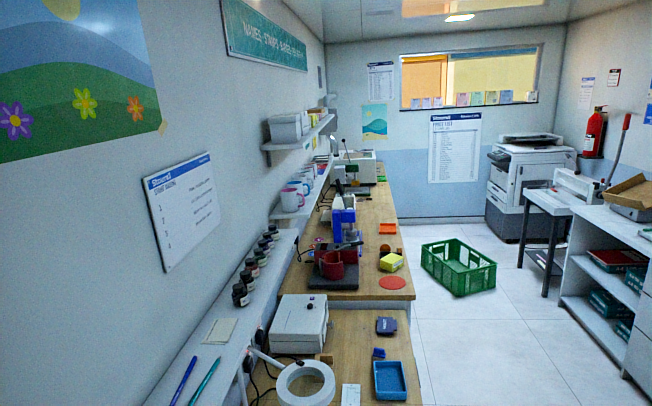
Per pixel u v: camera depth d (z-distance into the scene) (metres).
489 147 4.205
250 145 1.362
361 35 3.552
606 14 3.118
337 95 4.175
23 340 0.452
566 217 2.692
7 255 0.435
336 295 1.635
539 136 3.936
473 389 2.118
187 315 0.856
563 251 3.236
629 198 2.173
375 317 1.555
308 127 1.793
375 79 4.073
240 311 0.945
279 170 1.801
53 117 0.503
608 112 3.132
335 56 4.034
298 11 2.270
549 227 3.793
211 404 0.666
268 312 1.531
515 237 3.867
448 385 2.158
